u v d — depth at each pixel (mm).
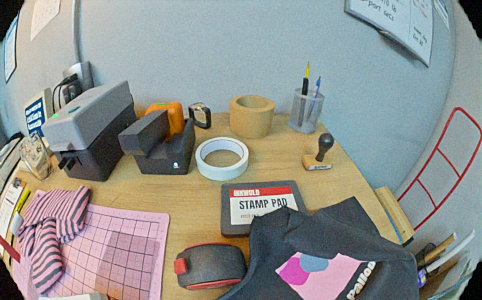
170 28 321
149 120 206
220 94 458
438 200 523
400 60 366
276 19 330
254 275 153
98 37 276
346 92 469
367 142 622
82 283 89
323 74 431
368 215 210
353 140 607
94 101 203
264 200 226
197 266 113
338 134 581
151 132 201
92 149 206
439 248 304
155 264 150
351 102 493
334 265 155
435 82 388
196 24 325
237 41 366
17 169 176
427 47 276
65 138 169
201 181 271
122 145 166
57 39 202
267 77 435
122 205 214
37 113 224
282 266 162
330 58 397
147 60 365
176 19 308
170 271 149
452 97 366
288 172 296
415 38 275
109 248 149
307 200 246
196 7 295
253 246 158
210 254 122
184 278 109
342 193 254
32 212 104
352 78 435
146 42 332
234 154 331
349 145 623
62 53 249
